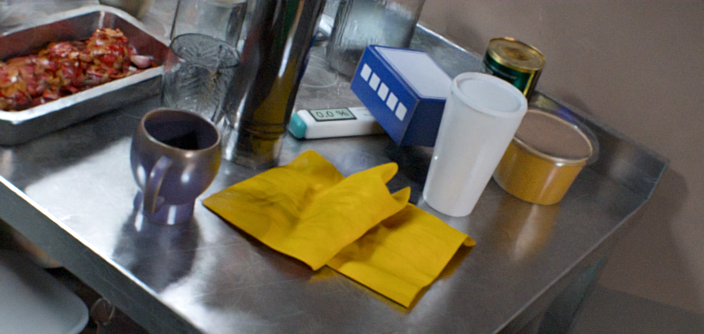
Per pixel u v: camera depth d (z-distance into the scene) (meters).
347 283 1.168
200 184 1.137
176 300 1.070
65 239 1.119
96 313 2.013
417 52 1.476
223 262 1.138
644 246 1.571
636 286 1.596
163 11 1.565
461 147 1.277
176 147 1.199
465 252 1.278
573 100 1.564
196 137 1.192
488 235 1.321
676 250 1.545
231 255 1.152
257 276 1.135
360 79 1.448
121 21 1.408
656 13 1.461
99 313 2.016
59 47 1.288
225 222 1.196
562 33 1.543
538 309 1.286
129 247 1.116
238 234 1.185
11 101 1.207
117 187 1.193
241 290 1.110
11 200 1.149
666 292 1.573
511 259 1.293
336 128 1.397
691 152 1.491
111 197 1.176
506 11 1.580
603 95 1.537
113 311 2.022
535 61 1.470
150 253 1.118
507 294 1.233
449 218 1.328
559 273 1.297
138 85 1.318
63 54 1.276
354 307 1.138
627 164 1.506
